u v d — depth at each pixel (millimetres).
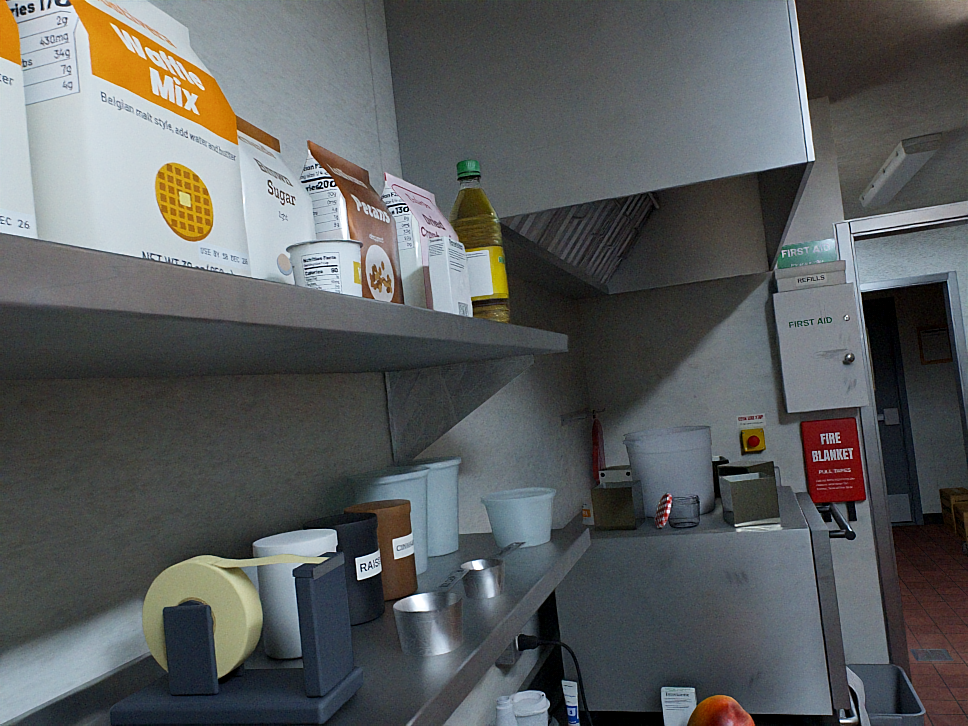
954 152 3777
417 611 716
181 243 541
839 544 2728
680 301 2897
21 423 633
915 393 7050
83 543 677
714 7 1295
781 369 2686
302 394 1044
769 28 1268
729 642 1666
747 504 1702
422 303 967
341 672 619
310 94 1164
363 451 1190
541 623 2007
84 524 680
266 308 459
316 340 576
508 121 1403
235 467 889
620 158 1342
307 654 591
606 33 1350
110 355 517
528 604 893
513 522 1880
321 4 1233
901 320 7087
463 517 1563
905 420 7062
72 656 653
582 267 2410
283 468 981
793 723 1653
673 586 1702
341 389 1147
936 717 3388
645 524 1854
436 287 900
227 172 609
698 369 2876
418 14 1458
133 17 568
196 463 827
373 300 600
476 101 1422
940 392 6989
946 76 2679
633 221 2699
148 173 513
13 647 603
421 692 630
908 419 7055
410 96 1463
